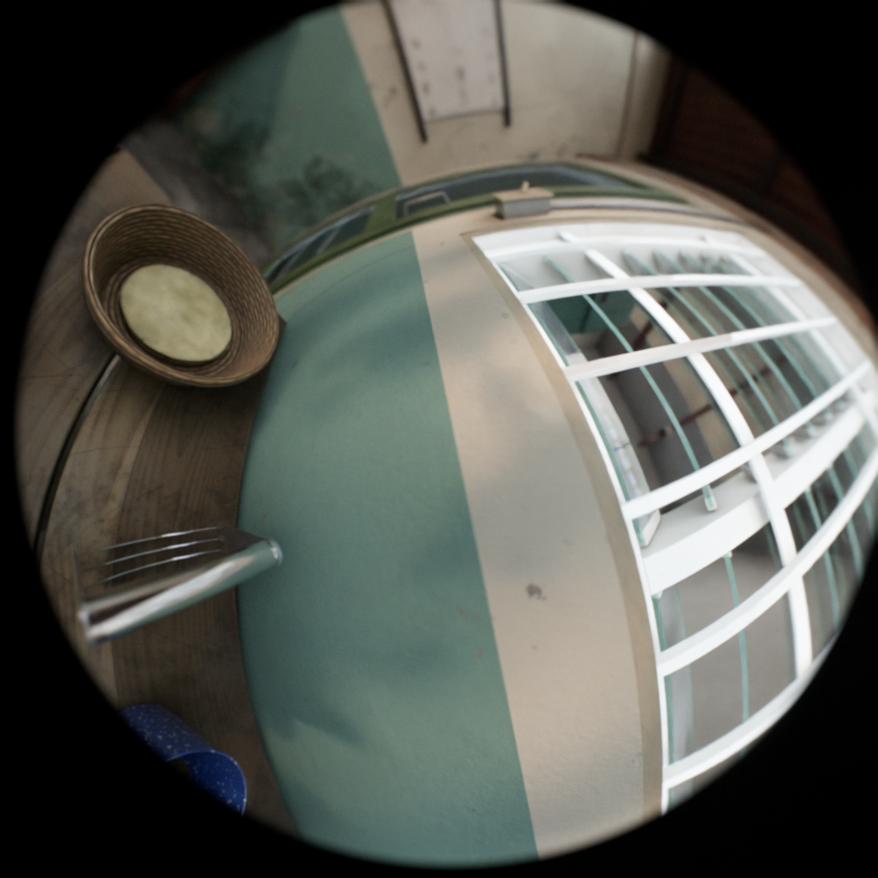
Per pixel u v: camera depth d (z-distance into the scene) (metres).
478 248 0.287
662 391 1.627
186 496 0.121
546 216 0.303
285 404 0.227
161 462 0.104
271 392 0.247
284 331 0.315
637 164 0.637
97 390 0.119
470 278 0.243
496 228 0.314
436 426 0.168
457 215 0.388
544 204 0.288
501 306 0.209
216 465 0.159
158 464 0.101
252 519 0.173
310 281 0.396
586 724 0.061
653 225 0.267
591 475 0.132
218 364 0.173
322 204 0.842
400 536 0.140
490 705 0.081
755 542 0.697
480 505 0.138
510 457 0.146
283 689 0.096
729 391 0.868
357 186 0.811
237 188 0.561
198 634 0.082
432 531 0.137
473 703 0.083
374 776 0.057
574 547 0.114
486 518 0.133
